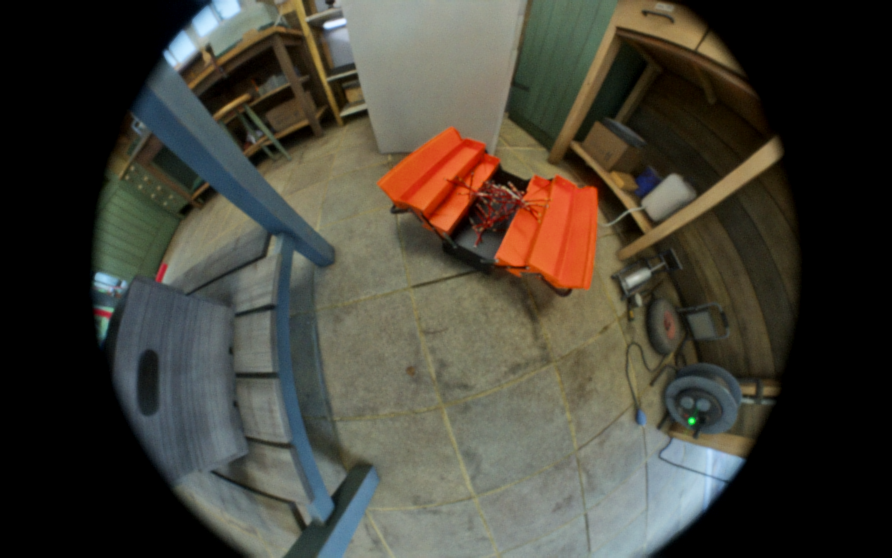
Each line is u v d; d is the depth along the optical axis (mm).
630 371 363
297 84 530
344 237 555
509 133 920
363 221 583
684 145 266
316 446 272
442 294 482
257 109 685
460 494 239
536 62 533
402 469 273
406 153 770
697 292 357
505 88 439
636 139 396
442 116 588
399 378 388
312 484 116
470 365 406
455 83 446
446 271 510
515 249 435
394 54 331
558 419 329
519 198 408
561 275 352
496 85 436
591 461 247
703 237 306
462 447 310
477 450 305
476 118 585
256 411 137
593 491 186
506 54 317
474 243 545
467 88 462
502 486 246
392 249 537
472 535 158
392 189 410
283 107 669
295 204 638
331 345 410
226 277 233
